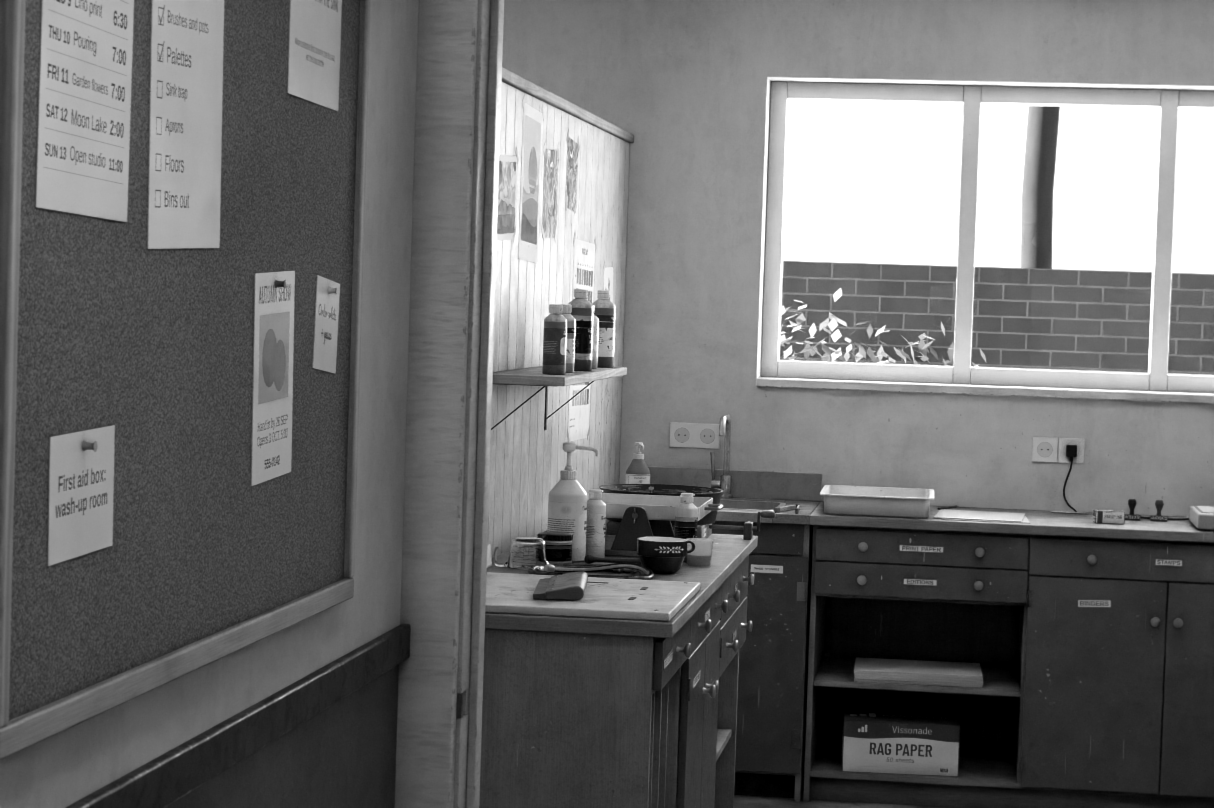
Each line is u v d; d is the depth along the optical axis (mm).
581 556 6353
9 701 1925
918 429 8543
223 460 2453
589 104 8656
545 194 6982
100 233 2085
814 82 8691
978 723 8538
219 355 2427
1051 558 7904
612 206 8270
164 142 2236
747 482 8611
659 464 8666
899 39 8506
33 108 1928
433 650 3300
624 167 8514
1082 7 8421
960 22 8477
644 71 8627
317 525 2817
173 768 2327
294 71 2648
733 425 8627
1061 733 7918
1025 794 8004
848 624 8586
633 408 8672
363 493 3078
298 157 2681
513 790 5261
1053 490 8489
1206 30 8369
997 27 8461
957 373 8657
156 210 2221
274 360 2615
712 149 8604
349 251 2914
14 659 1932
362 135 2925
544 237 6990
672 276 8638
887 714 8200
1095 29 8418
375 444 3130
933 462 8540
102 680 2132
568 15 8655
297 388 2712
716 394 8631
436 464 3291
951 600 7969
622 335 8622
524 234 6682
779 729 8038
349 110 2889
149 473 2233
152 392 2233
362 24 2920
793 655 8024
